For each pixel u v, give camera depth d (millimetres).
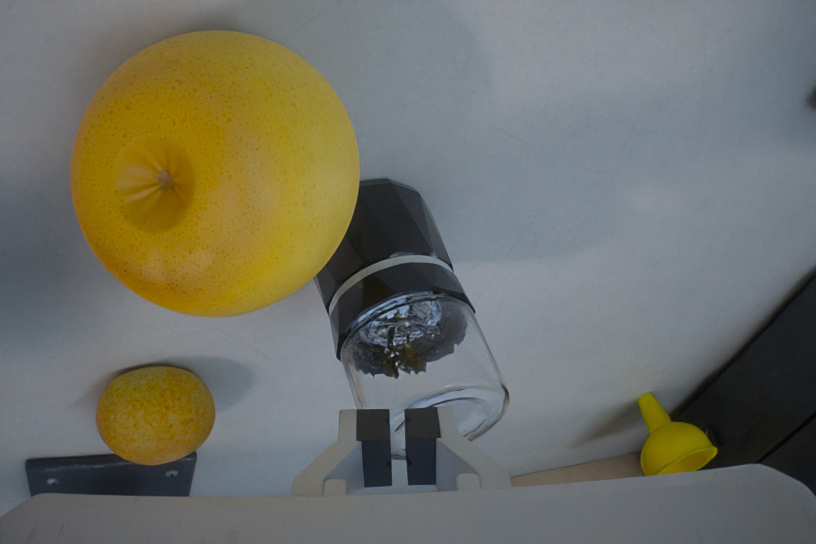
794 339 515
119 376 341
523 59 276
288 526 160
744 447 556
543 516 162
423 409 216
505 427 535
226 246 182
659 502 164
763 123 353
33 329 303
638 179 356
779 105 345
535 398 512
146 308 316
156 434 333
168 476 420
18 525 156
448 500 168
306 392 411
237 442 431
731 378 571
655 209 381
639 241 399
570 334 456
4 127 225
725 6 283
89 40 213
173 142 178
